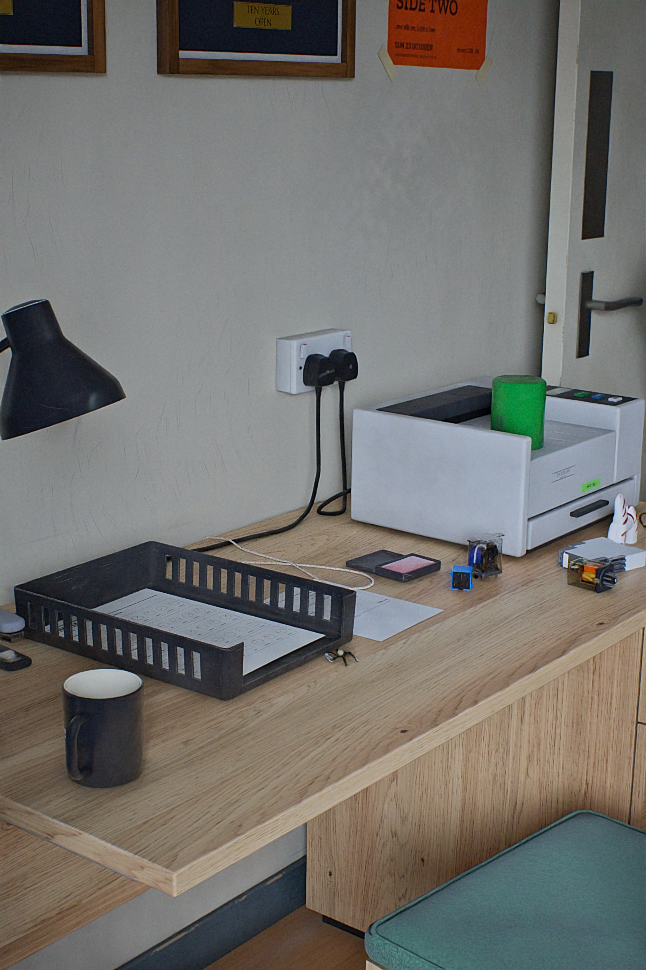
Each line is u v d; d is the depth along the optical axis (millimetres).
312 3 2296
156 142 2105
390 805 2456
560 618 1972
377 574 2133
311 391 2475
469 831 2364
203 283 2228
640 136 2888
